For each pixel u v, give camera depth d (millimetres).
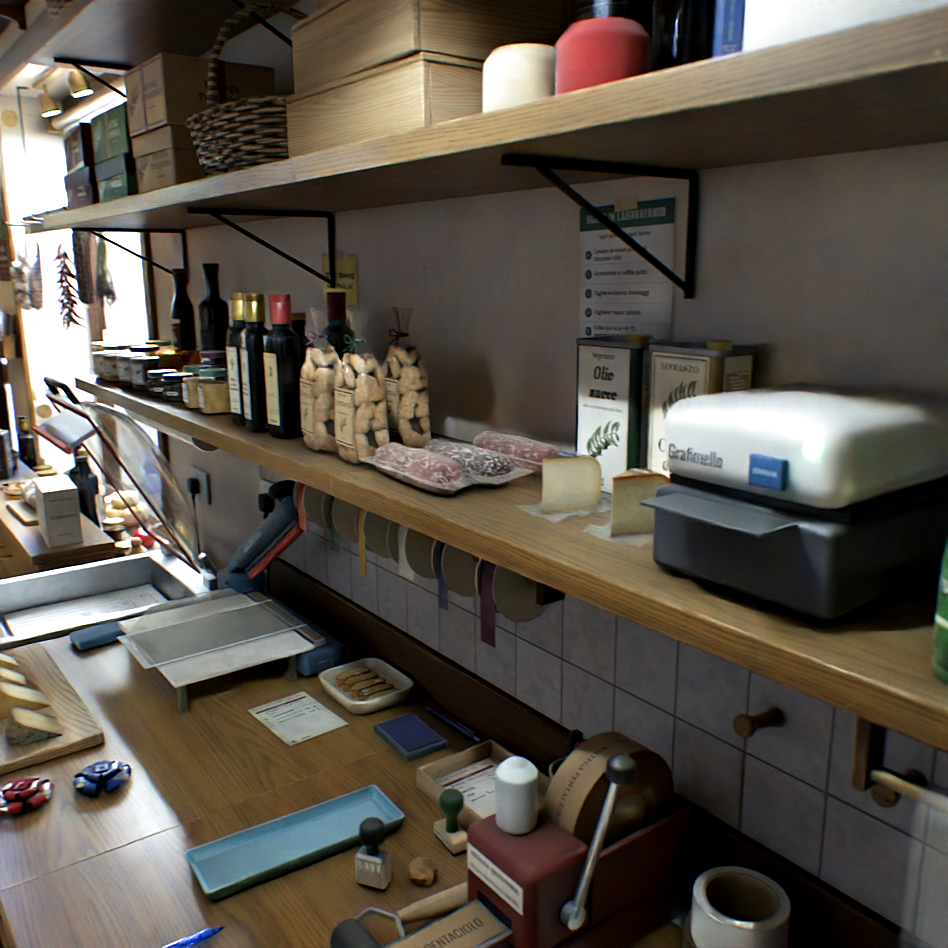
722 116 596
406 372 1253
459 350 1326
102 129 1780
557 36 972
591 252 1073
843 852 895
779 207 864
